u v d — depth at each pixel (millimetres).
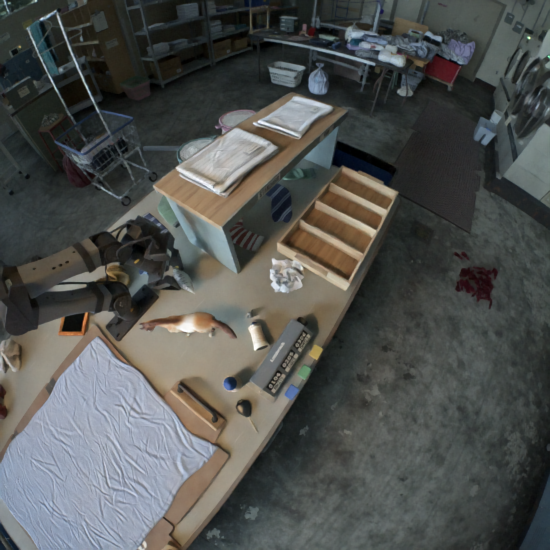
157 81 3382
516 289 1715
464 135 2983
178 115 2882
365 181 968
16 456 387
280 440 1187
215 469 479
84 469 427
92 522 349
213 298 719
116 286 577
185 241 822
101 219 1938
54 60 1069
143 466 461
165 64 3221
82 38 2585
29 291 335
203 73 3734
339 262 794
